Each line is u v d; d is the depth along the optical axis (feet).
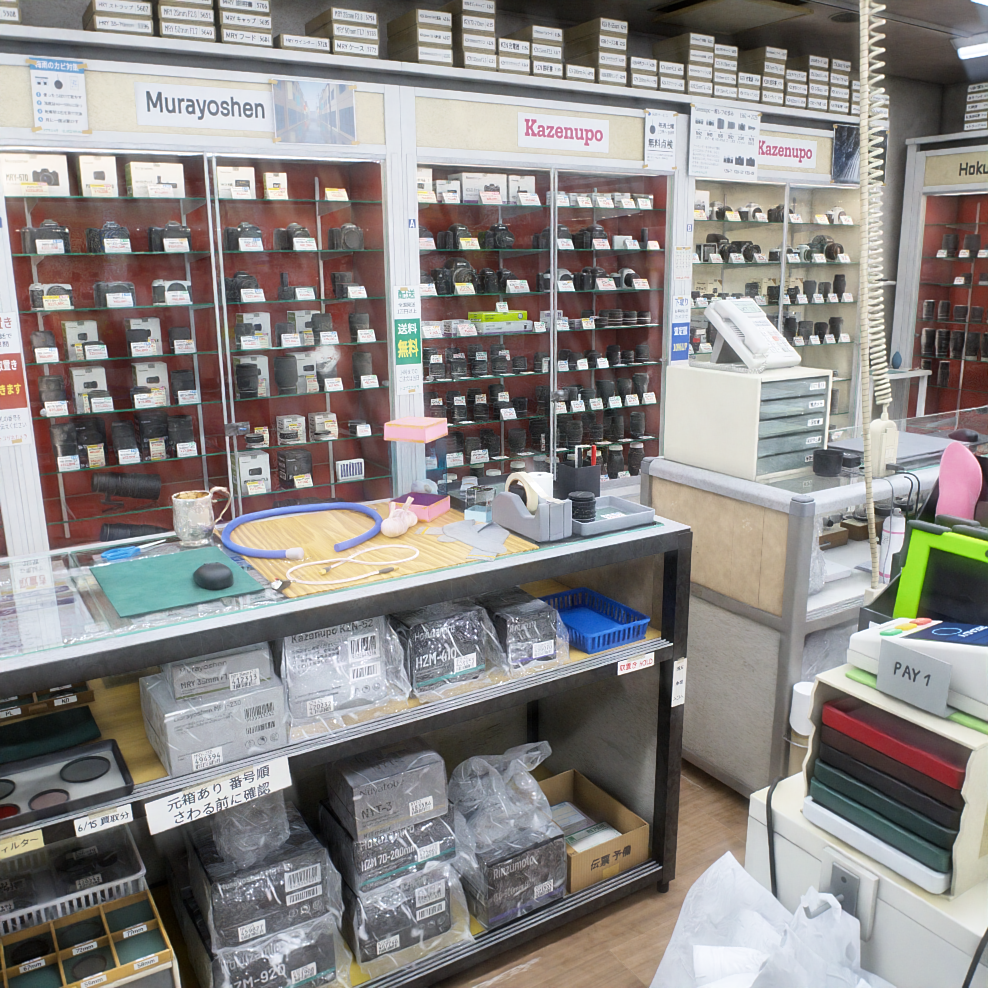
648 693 7.055
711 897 3.263
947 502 3.704
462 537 6.156
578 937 6.725
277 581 5.218
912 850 2.706
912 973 2.706
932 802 2.659
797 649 7.500
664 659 6.599
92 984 4.891
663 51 12.828
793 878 3.081
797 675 7.574
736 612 7.974
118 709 5.694
